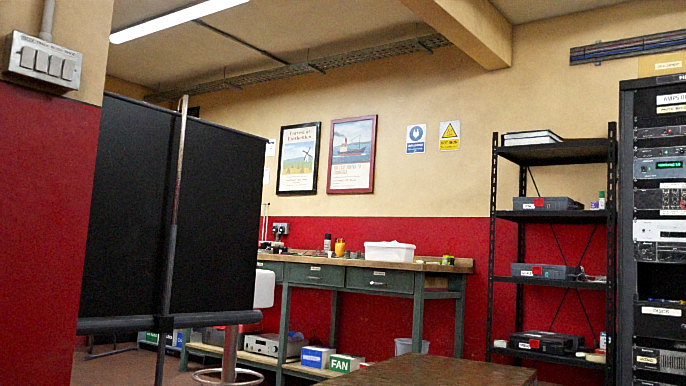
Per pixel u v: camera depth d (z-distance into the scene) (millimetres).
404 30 3676
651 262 2436
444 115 3708
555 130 3258
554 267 2747
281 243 4128
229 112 5017
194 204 1962
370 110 4078
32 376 1176
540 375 3133
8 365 1139
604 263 3010
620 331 2387
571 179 3169
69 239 1244
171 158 1889
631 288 2396
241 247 2135
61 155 1233
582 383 2999
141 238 1793
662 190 2370
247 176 2166
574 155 3067
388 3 3309
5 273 1138
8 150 1147
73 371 3834
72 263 1248
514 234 3324
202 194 1991
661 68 2479
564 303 3106
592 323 3008
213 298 2022
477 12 3066
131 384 3574
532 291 3219
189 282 1939
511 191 3369
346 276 3291
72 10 1259
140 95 5297
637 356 2346
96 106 1300
